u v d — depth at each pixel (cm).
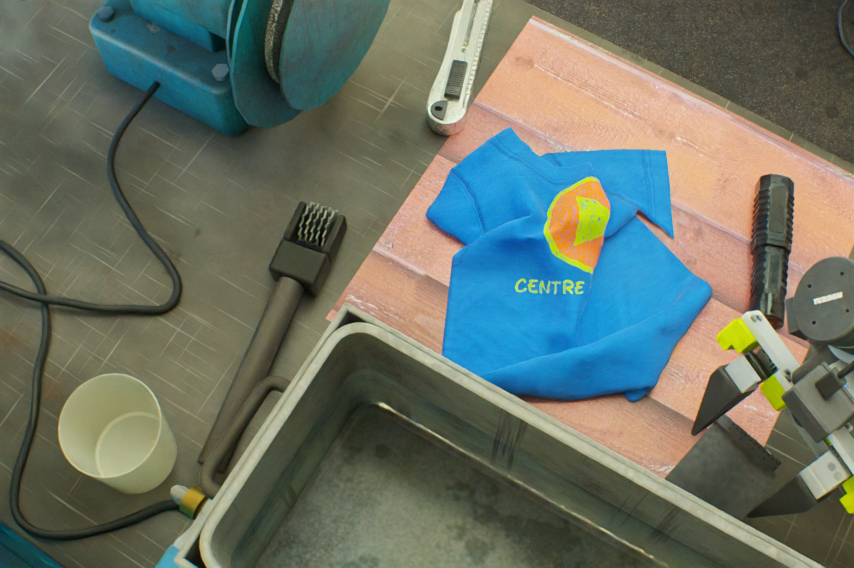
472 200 93.1
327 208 94.0
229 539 59.6
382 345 61.3
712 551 60.2
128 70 96.2
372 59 100.8
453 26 100.0
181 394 86.7
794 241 93.0
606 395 86.9
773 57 211.6
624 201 93.1
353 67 90.0
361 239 92.8
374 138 97.0
